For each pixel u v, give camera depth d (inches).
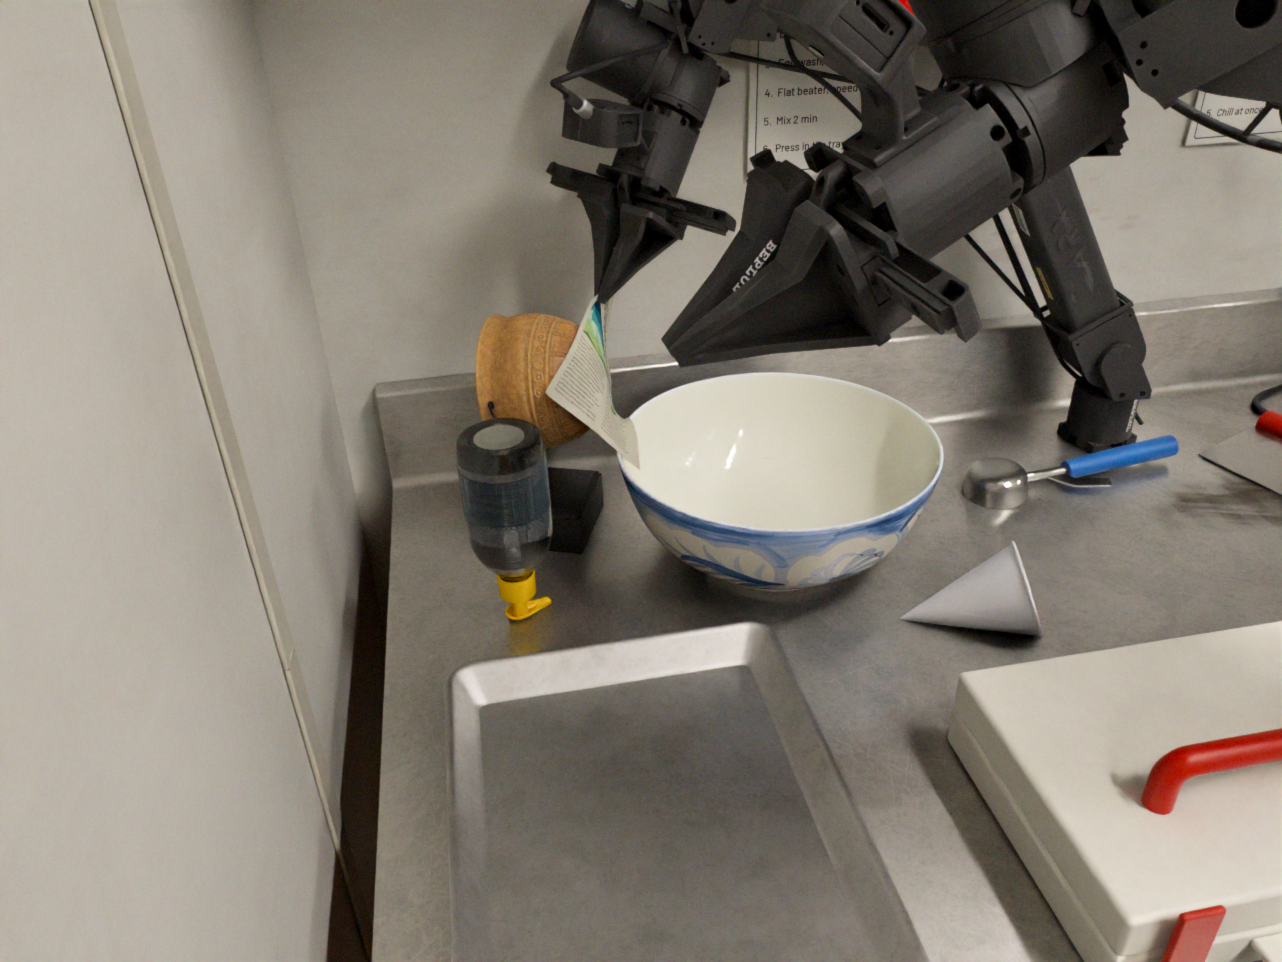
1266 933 20.29
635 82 30.17
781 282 15.45
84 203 14.84
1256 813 21.18
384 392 36.24
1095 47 15.15
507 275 35.97
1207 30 14.00
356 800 31.04
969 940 21.48
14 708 10.95
